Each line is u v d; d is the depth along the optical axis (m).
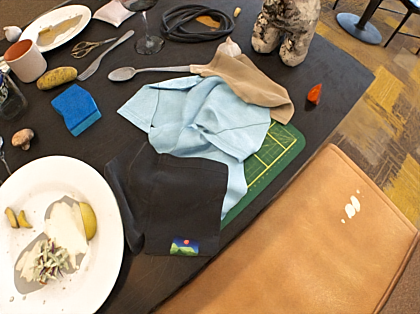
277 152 0.396
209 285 0.574
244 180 0.356
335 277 0.578
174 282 0.311
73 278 0.298
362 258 0.599
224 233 0.341
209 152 0.387
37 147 0.394
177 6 0.569
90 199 0.340
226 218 0.348
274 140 0.405
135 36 0.525
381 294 0.547
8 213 0.317
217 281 0.579
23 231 0.321
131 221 0.324
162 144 0.384
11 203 0.331
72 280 0.296
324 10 1.904
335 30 1.758
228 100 0.423
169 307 0.552
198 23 0.548
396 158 1.234
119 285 0.305
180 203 0.333
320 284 0.571
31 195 0.345
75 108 0.399
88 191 0.344
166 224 0.341
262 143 0.402
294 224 0.645
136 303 0.296
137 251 0.322
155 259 0.323
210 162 0.355
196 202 0.332
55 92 0.451
